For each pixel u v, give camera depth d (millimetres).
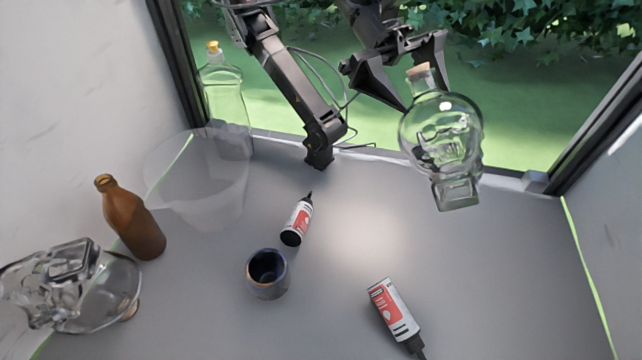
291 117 2247
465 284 597
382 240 653
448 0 1999
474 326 549
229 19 662
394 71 2670
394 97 425
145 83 639
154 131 694
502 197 733
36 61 432
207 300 566
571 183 701
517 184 760
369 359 512
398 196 727
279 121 2216
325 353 516
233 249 631
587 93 2532
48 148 469
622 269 547
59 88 470
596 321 560
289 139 845
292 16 2306
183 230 656
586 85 2606
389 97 440
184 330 533
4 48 392
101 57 535
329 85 2514
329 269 609
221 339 526
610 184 608
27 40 417
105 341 520
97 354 507
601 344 536
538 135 2190
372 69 417
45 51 442
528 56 2889
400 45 442
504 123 2264
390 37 449
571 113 2359
